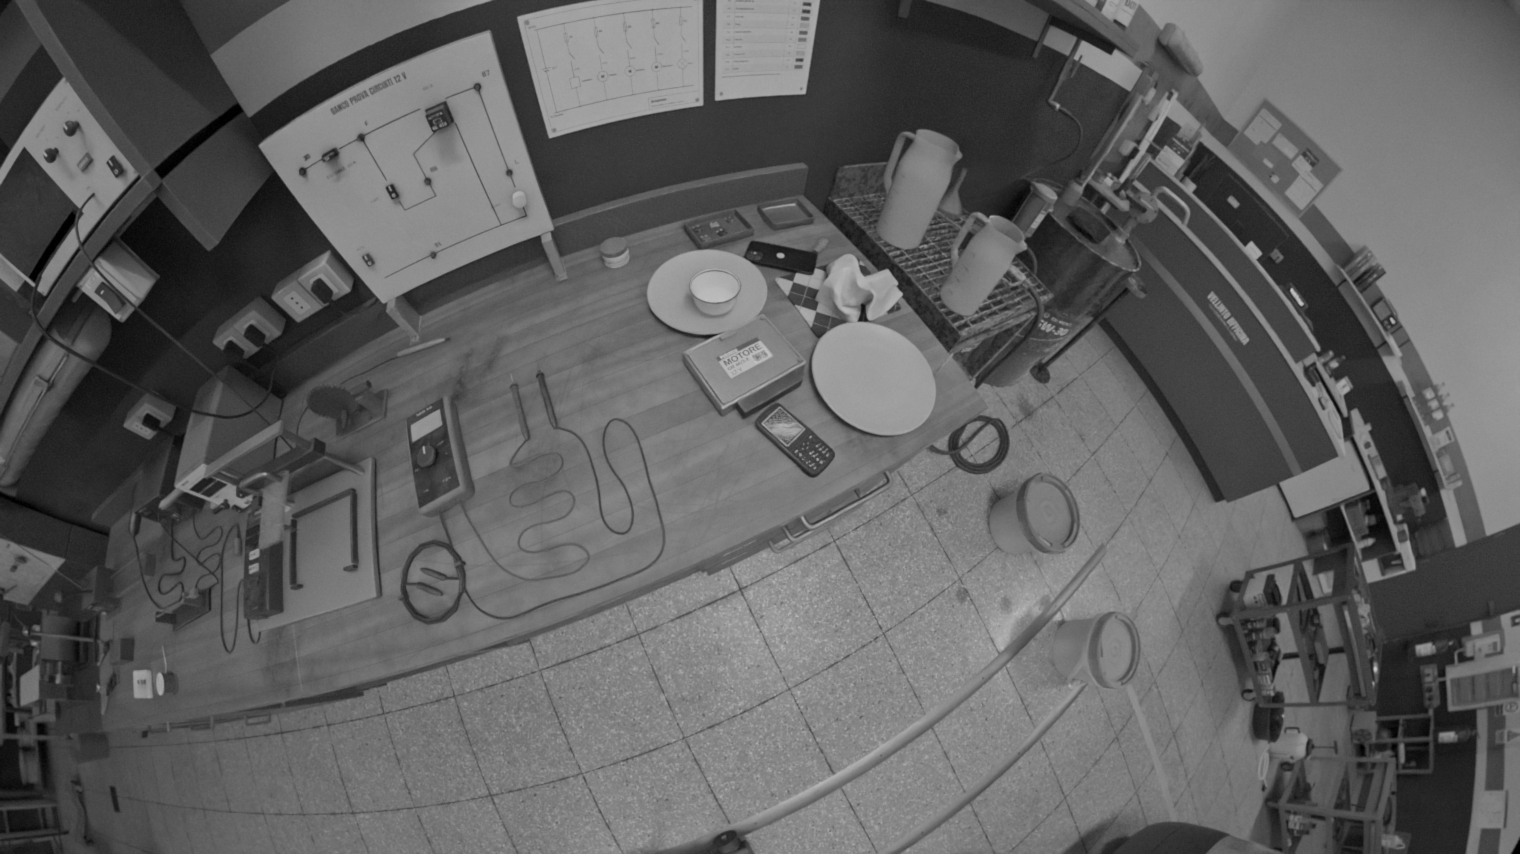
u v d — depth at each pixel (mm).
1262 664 712
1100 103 859
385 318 595
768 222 772
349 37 229
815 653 1158
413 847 661
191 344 336
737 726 1038
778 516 495
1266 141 921
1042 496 1189
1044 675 1071
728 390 551
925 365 597
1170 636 1065
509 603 422
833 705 1073
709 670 1125
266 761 634
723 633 1186
